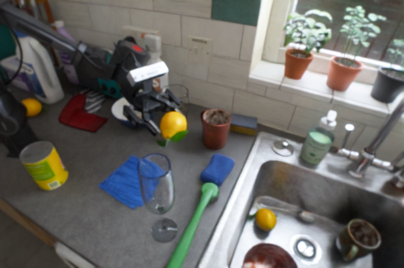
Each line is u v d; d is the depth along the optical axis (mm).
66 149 665
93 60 516
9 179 574
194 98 851
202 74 773
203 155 664
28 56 717
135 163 625
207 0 619
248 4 580
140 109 537
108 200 541
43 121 763
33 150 519
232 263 593
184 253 436
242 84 729
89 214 511
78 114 773
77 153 654
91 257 440
